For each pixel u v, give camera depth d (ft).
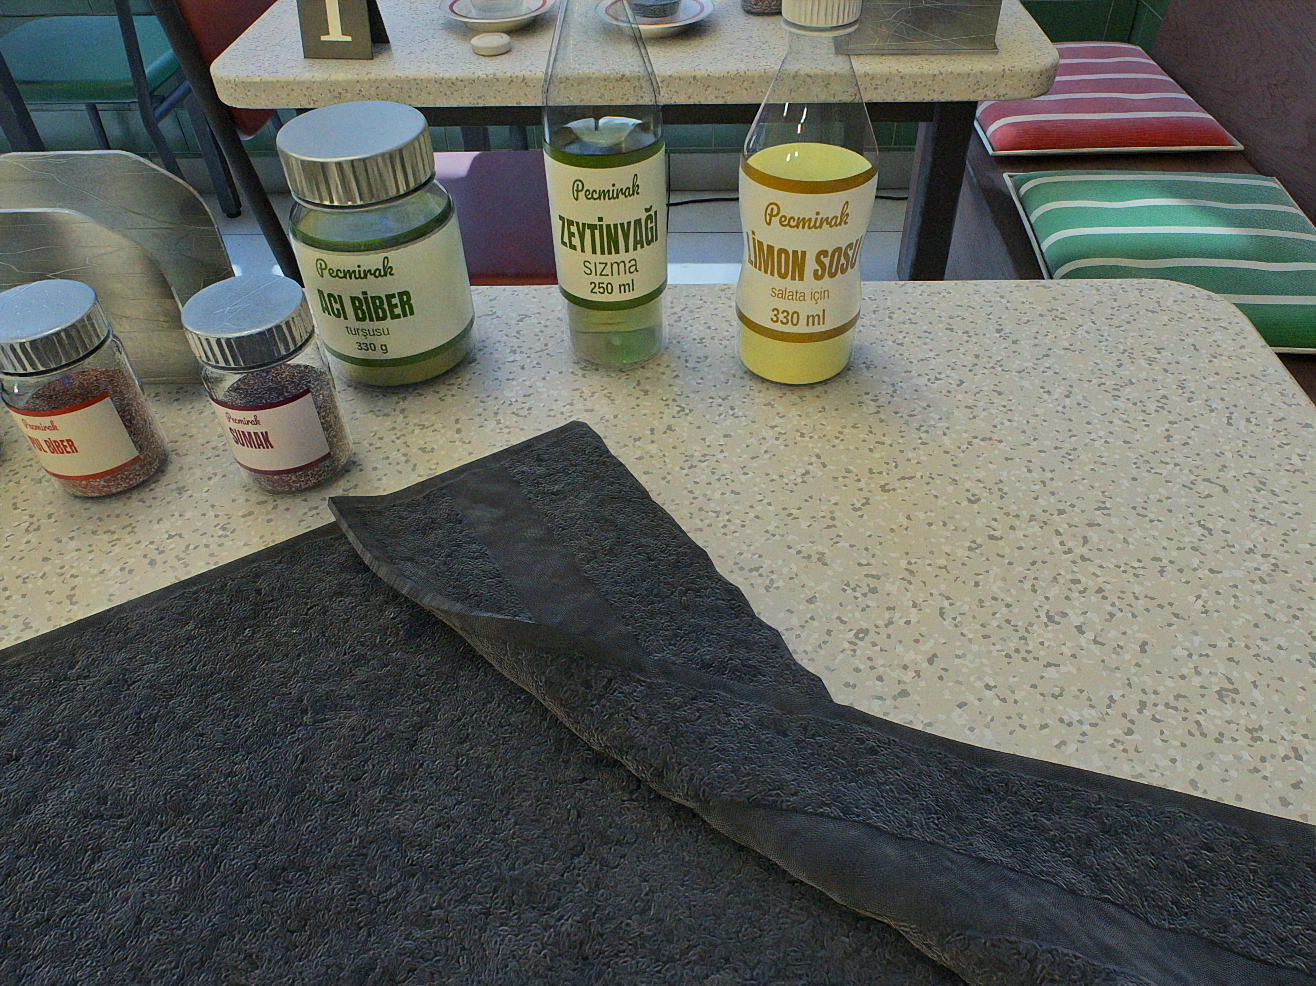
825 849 0.896
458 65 2.618
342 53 2.664
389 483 1.385
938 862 0.893
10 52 5.600
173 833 0.983
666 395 1.521
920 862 0.889
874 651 1.147
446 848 0.964
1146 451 1.397
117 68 5.362
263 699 1.101
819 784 0.958
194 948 0.898
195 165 7.457
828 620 1.183
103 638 1.172
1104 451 1.399
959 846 0.920
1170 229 3.677
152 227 1.600
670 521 1.280
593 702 1.012
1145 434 1.424
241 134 3.232
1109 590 1.207
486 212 4.001
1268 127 4.366
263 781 1.024
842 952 0.882
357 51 2.656
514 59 2.641
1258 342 1.588
